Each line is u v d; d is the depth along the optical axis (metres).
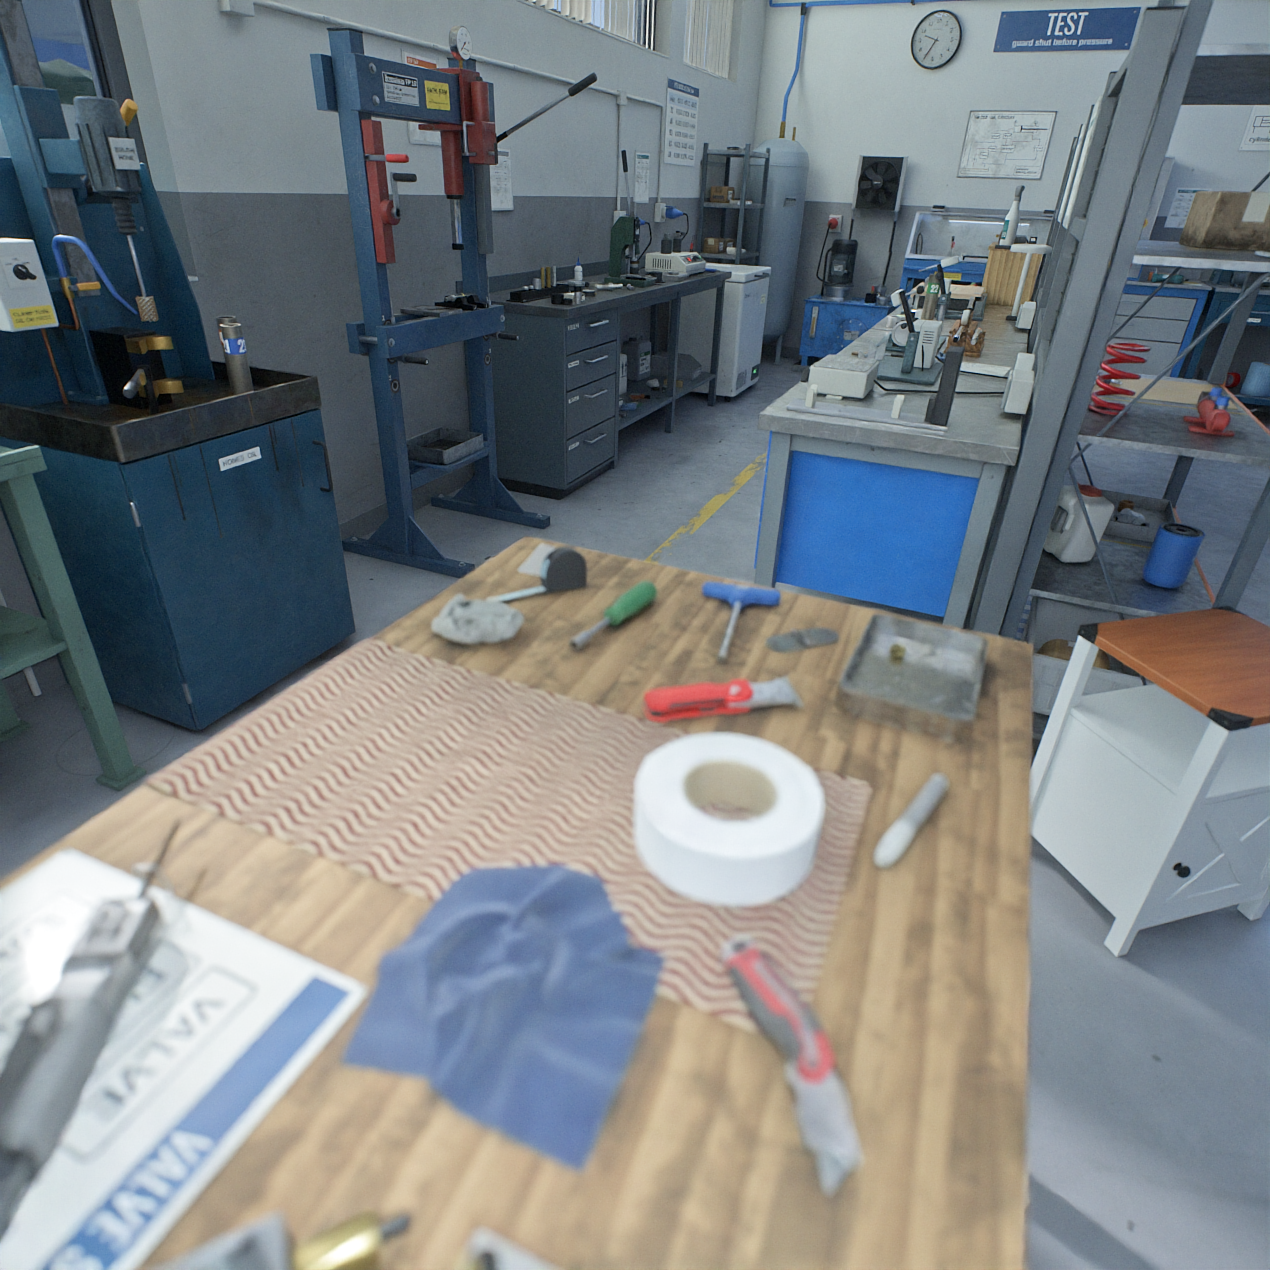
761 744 0.727
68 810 1.919
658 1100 0.496
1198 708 1.412
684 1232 0.434
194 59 2.311
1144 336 5.825
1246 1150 1.322
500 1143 0.470
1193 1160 1.305
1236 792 1.476
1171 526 1.919
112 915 0.554
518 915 0.595
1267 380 5.696
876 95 6.309
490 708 0.855
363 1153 0.463
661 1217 0.440
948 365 1.799
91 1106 0.479
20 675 2.256
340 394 3.128
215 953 0.575
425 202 3.318
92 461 1.836
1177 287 5.604
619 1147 0.471
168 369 2.393
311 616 2.448
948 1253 0.429
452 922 0.580
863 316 6.552
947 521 1.976
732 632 1.001
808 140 6.630
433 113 2.664
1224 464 4.865
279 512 2.240
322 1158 0.460
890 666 0.959
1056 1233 1.206
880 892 0.650
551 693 0.885
